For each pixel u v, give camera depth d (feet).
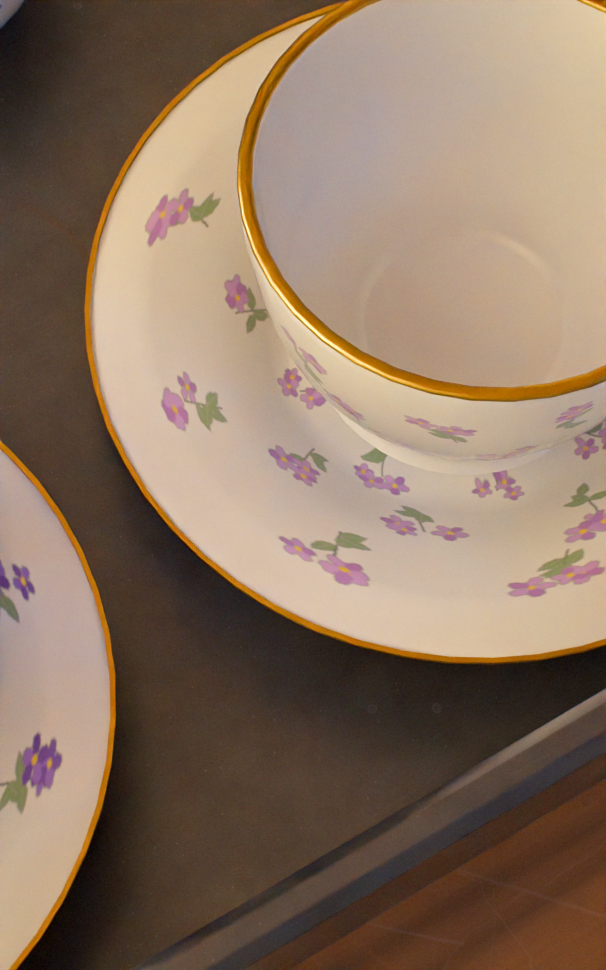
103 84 1.648
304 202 1.490
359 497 1.477
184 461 1.449
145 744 1.443
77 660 1.392
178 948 1.242
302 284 1.488
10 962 1.318
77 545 1.424
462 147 1.533
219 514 1.434
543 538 1.451
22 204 1.605
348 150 1.505
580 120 1.495
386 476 1.502
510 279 1.543
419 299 1.535
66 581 1.414
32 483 1.444
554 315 1.532
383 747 1.446
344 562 1.426
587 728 1.291
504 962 1.417
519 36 1.460
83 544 1.499
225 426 1.472
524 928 1.426
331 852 1.271
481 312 1.532
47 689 1.385
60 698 1.382
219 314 1.516
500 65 1.484
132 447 1.454
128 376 1.473
